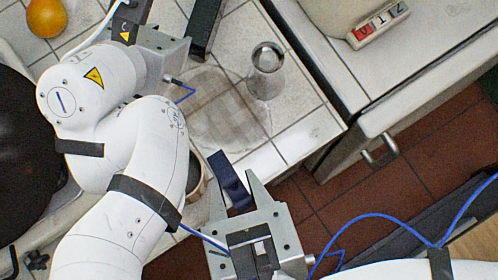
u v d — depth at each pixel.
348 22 1.064
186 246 1.918
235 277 0.699
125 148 0.715
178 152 0.703
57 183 1.033
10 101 1.017
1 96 1.018
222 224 0.745
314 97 1.129
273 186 1.946
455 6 1.145
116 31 0.803
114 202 0.645
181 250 1.916
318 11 1.078
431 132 1.972
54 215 1.027
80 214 1.029
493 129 1.974
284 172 1.121
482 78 1.959
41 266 1.031
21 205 0.991
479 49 1.133
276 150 1.116
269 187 1.945
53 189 0.993
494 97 1.962
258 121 1.124
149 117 0.698
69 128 0.732
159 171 0.669
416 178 1.950
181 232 1.092
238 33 1.147
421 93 1.120
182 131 0.726
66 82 0.708
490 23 1.159
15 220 0.988
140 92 0.859
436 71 1.126
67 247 0.631
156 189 0.662
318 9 1.074
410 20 1.141
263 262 0.624
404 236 1.772
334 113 1.125
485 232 1.052
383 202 1.939
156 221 0.665
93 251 0.622
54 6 1.093
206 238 0.680
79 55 0.750
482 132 1.973
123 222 0.645
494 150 1.964
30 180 0.997
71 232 0.642
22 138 1.008
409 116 1.229
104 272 0.610
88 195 1.032
